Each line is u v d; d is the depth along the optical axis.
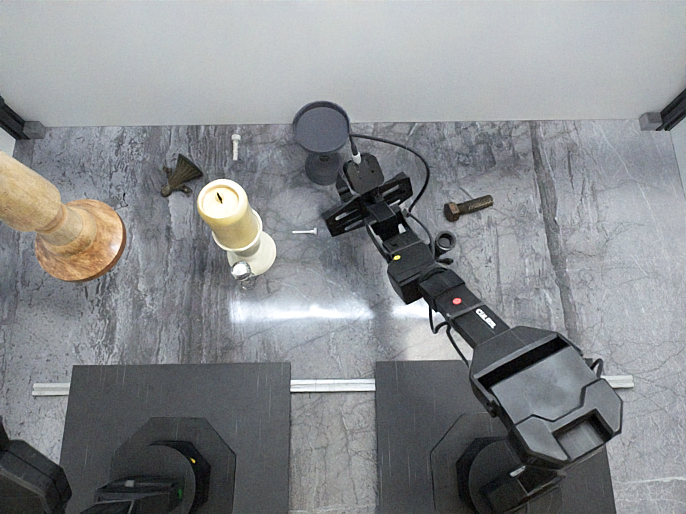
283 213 0.968
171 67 0.851
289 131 1.019
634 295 0.918
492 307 0.913
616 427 0.416
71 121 1.006
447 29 0.774
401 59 0.839
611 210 0.967
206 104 0.956
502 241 0.949
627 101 0.965
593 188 0.980
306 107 0.864
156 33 0.774
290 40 0.792
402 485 0.803
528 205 0.970
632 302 0.914
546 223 0.959
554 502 0.787
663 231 0.954
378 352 0.890
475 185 0.983
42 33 0.771
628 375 0.858
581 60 0.848
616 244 0.947
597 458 0.814
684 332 0.898
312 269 0.935
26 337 0.901
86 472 0.811
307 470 0.835
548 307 0.912
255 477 0.808
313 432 0.852
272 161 1.000
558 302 0.915
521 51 0.824
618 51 0.827
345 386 0.855
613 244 0.947
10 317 0.911
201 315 0.911
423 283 0.615
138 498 0.624
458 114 1.000
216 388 0.848
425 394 0.844
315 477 0.831
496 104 0.969
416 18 0.751
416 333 0.900
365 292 0.922
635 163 0.995
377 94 0.933
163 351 0.892
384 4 0.724
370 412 0.861
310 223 0.962
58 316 0.911
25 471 0.377
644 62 0.855
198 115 0.992
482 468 0.734
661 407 0.861
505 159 0.999
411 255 0.660
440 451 0.809
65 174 0.994
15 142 1.015
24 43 0.791
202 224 0.962
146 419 0.834
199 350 0.893
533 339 0.488
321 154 0.845
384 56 0.832
